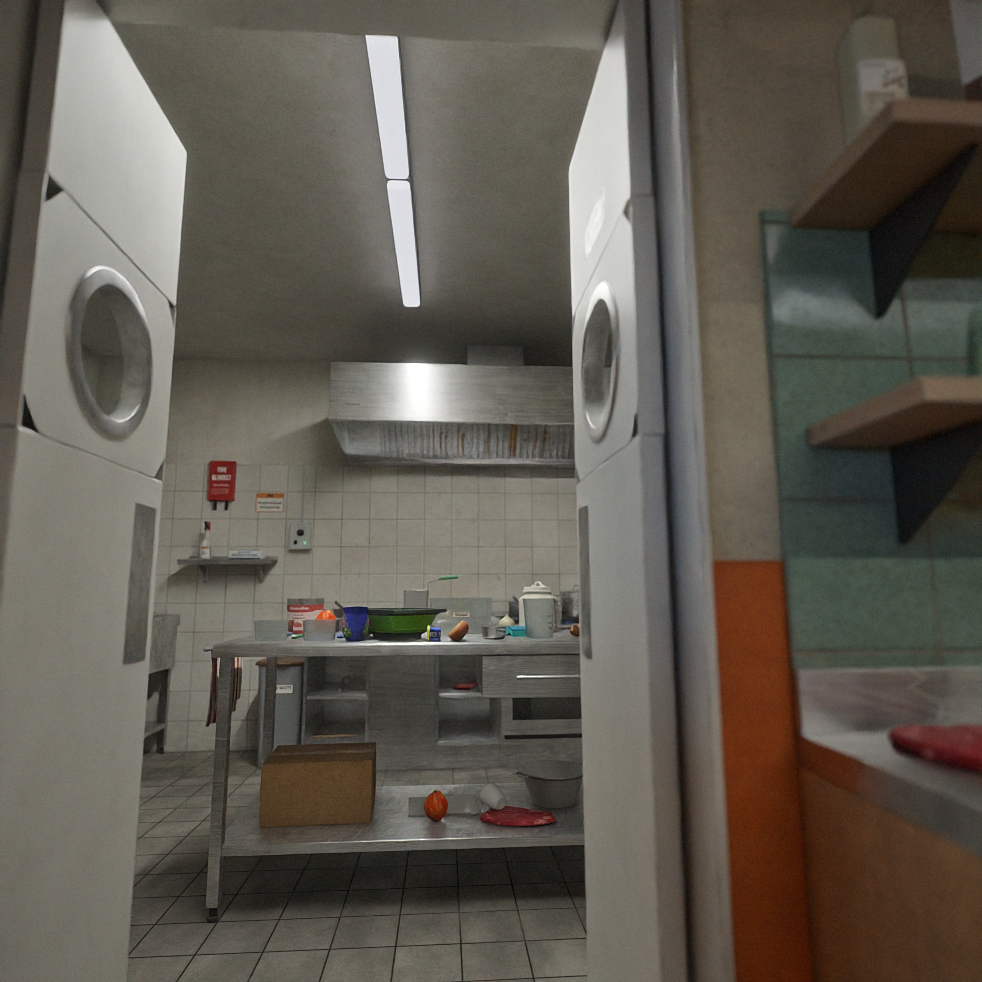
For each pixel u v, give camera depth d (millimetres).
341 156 2625
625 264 1049
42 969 967
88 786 1089
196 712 4530
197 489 4760
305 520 4782
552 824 2399
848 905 727
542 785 2566
